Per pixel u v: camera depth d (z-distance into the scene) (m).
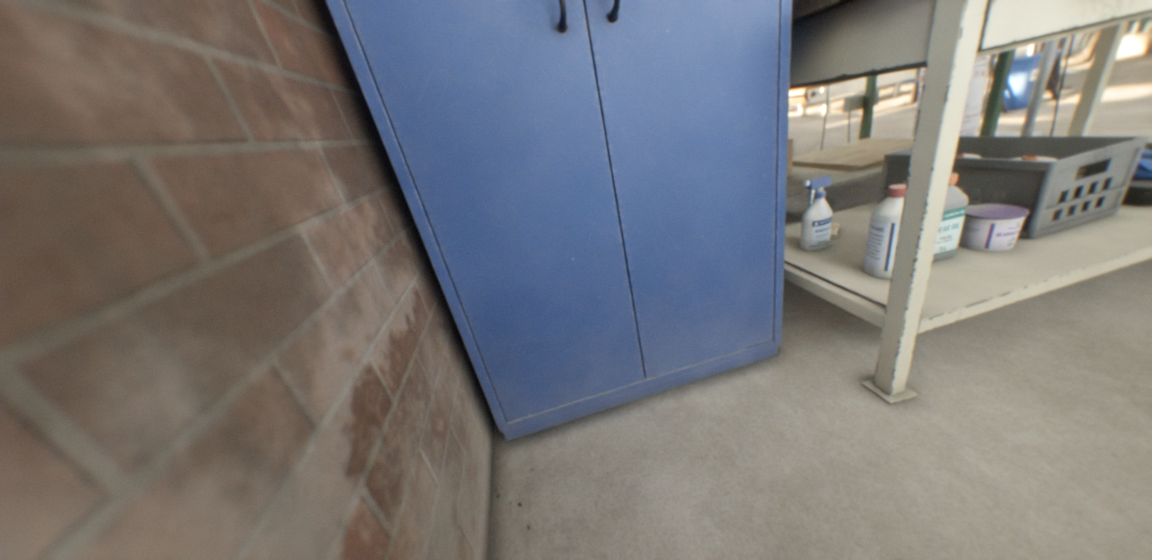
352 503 0.336
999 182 0.908
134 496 0.181
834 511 0.605
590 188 0.696
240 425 0.247
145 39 0.254
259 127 0.349
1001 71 1.577
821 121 4.736
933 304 0.741
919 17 0.553
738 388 0.892
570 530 0.666
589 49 0.609
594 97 0.638
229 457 0.234
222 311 0.257
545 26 0.584
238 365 0.258
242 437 0.246
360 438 0.374
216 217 0.273
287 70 0.425
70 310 0.176
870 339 0.950
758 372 0.927
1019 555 0.508
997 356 0.819
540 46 0.593
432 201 0.647
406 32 0.551
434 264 0.690
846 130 3.772
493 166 0.646
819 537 0.576
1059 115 2.571
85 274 0.185
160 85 0.256
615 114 0.655
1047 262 0.788
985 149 1.114
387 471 0.407
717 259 0.812
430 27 0.555
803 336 1.015
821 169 1.868
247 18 0.376
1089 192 0.933
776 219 0.806
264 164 0.342
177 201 0.246
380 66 0.560
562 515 0.695
